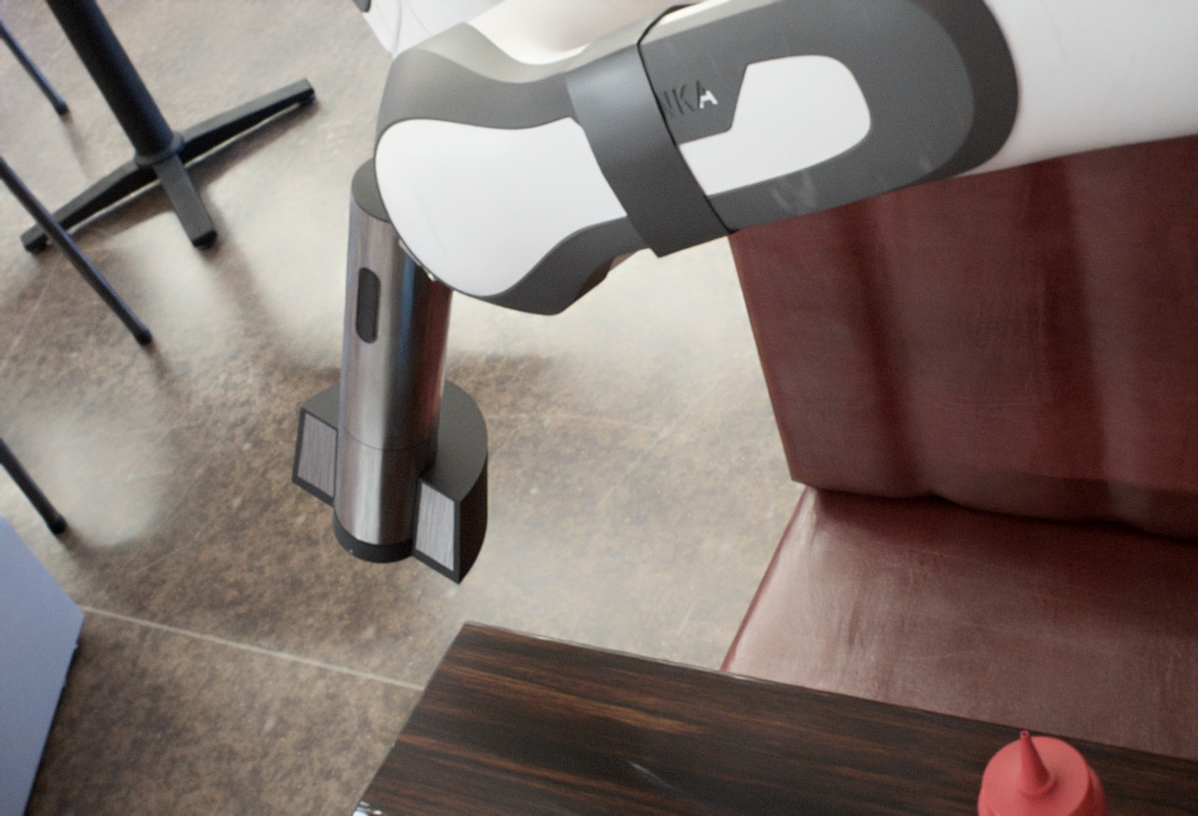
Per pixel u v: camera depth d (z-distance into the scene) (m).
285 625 2.268
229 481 2.510
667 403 2.337
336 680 2.172
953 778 0.927
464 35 0.556
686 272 2.517
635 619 2.090
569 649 1.076
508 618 2.155
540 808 0.998
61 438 2.715
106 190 3.122
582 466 2.303
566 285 0.560
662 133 0.481
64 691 2.310
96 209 3.134
